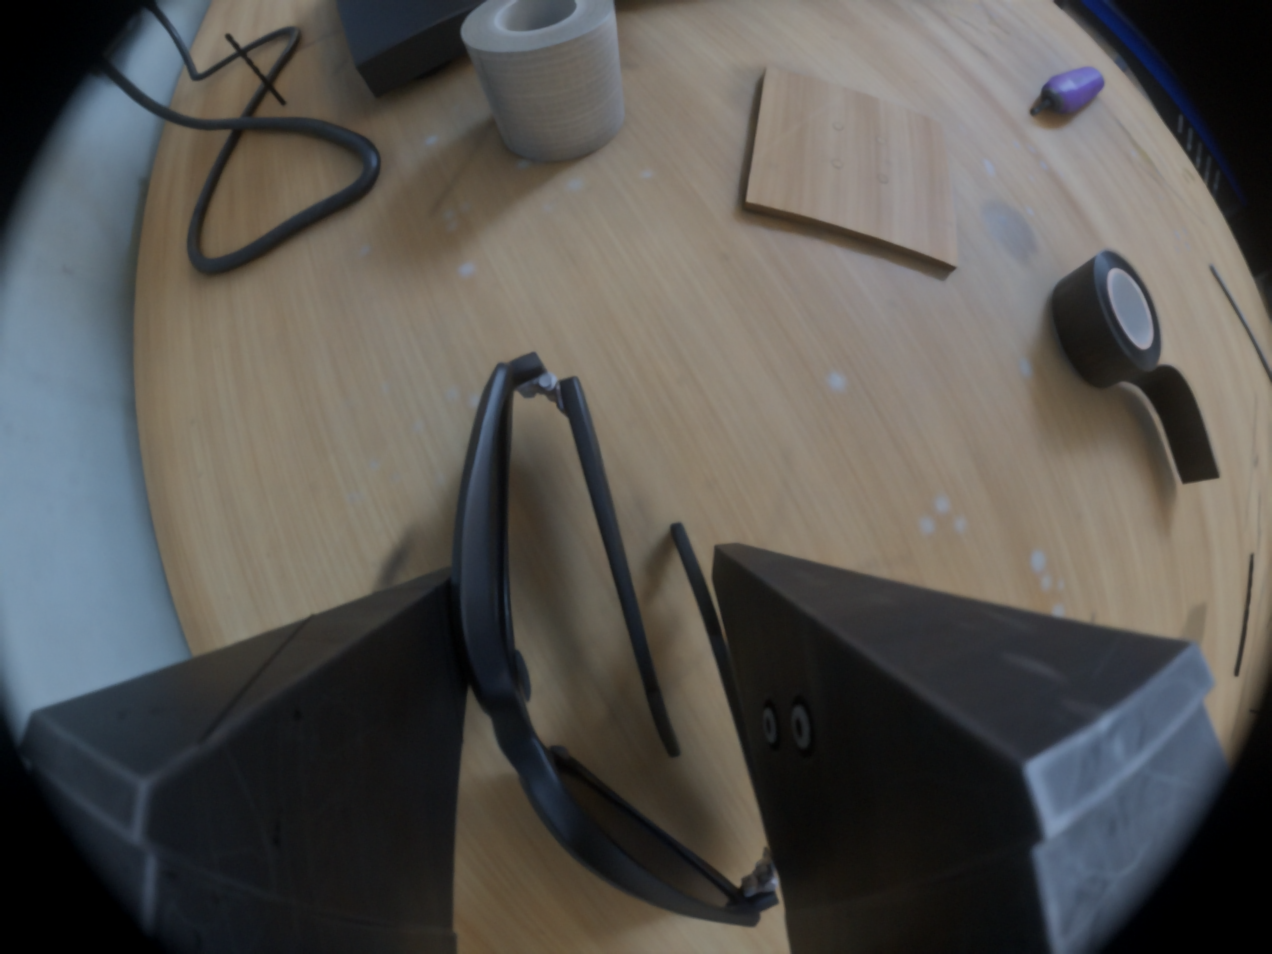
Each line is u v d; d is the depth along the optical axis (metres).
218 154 0.150
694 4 0.150
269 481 0.136
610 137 0.141
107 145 0.128
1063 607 0.118
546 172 0.142
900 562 0.124
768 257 0.135
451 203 0.142
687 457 0.130
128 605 0.122
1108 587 0.117
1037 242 0.132
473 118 0.147
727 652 0.102
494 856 0.120
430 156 0.146
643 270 0.136
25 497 0.077
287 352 0.140
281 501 0.135
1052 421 0.125
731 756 0.121
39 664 0.062
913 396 0.129
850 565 0.125
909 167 0.132
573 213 0.139
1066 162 0.136
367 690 0.053
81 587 0.098
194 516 0.136
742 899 0.094
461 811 0.122
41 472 0.089
